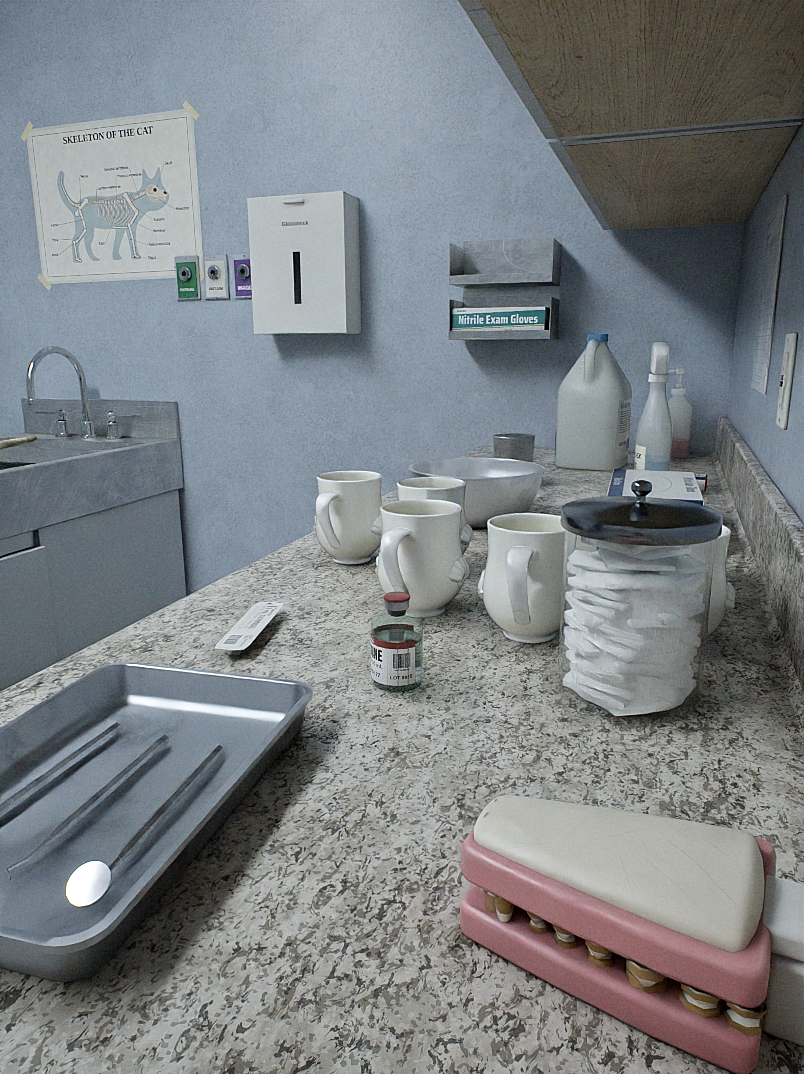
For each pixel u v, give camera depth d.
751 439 1.318
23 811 0.457
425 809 0.460
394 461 2.256
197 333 2.372
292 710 0.521
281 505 2.414
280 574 0.939
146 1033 0.311
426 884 0.396
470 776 0.495
